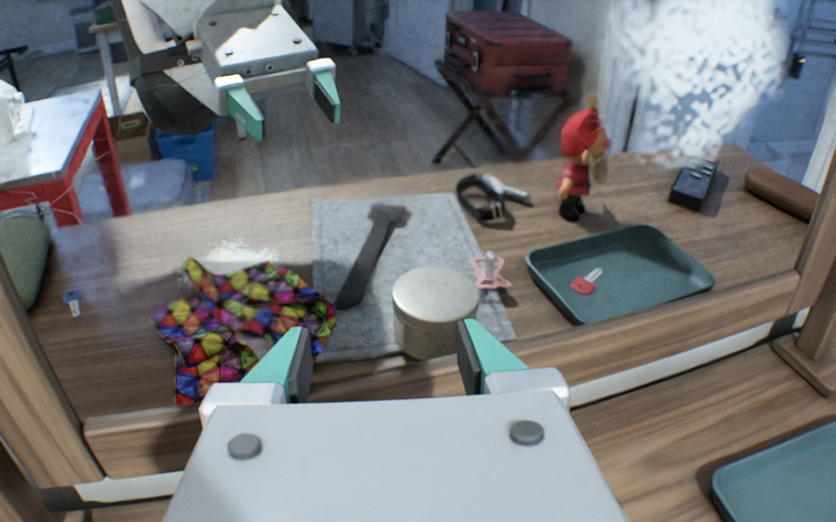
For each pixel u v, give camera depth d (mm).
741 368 483
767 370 478
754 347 552
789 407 432
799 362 465
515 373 125
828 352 462
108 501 382
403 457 90
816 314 453
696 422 429
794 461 373
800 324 569
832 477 355
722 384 467
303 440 94
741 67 282
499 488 81
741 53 276
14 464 274
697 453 399
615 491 375
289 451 91
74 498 370
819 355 456
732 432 415
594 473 83
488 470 86
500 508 77
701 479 376
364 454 91
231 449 88
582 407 492
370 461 89
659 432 423
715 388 463
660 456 401
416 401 107
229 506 77
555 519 73
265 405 106
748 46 275
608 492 78
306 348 156
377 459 89
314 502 79
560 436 93
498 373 126
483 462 88
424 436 95
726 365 489
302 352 149
